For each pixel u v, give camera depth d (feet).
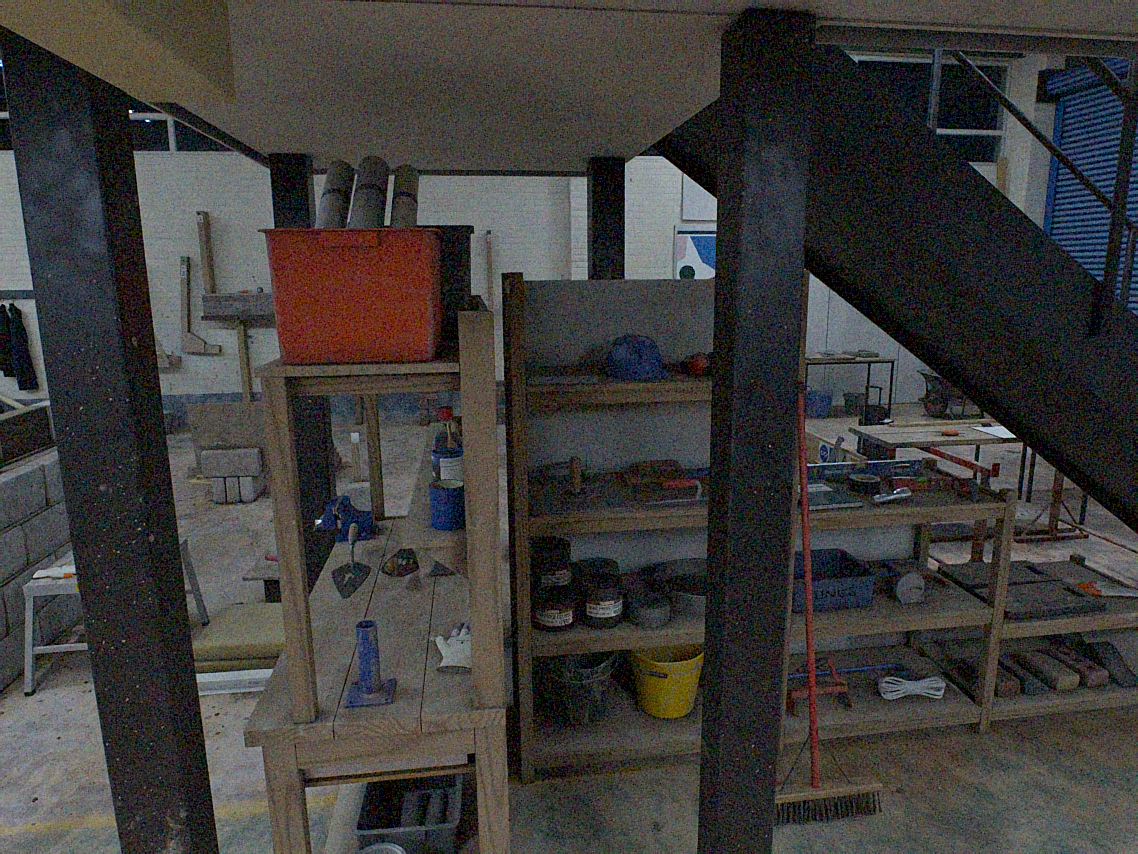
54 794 8.338
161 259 27.493
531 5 3.961
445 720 5.142
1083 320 7.617
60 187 3.707
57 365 3.868
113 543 4.089
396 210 5.782
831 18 4.198
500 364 30.078
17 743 9.265
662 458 9.740
